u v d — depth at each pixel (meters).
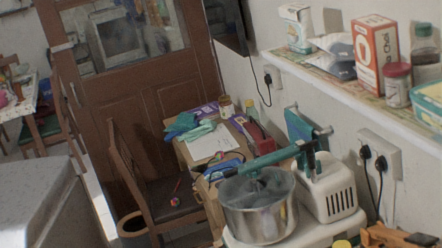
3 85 4.381
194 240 3.074
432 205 1.252
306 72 1.247
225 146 2.431
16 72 4.738
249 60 2.370
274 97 2.195
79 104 2.872
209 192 2.093
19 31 6.049
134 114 2.996
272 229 1.417
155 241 2.597
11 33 6.027
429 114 0.846
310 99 1.810
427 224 1.303
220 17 2.281
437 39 1.028
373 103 1.004
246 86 2.567
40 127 4.198
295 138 1.893
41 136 4.046
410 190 1.336
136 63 2.888
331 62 1.192
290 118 1.874
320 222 1.516
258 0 1.985
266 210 1.388
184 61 2.959
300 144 1.414
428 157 1.203
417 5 1.053
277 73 2.018
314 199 1.474
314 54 1.360
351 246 1.526
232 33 2.180
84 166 4.240
